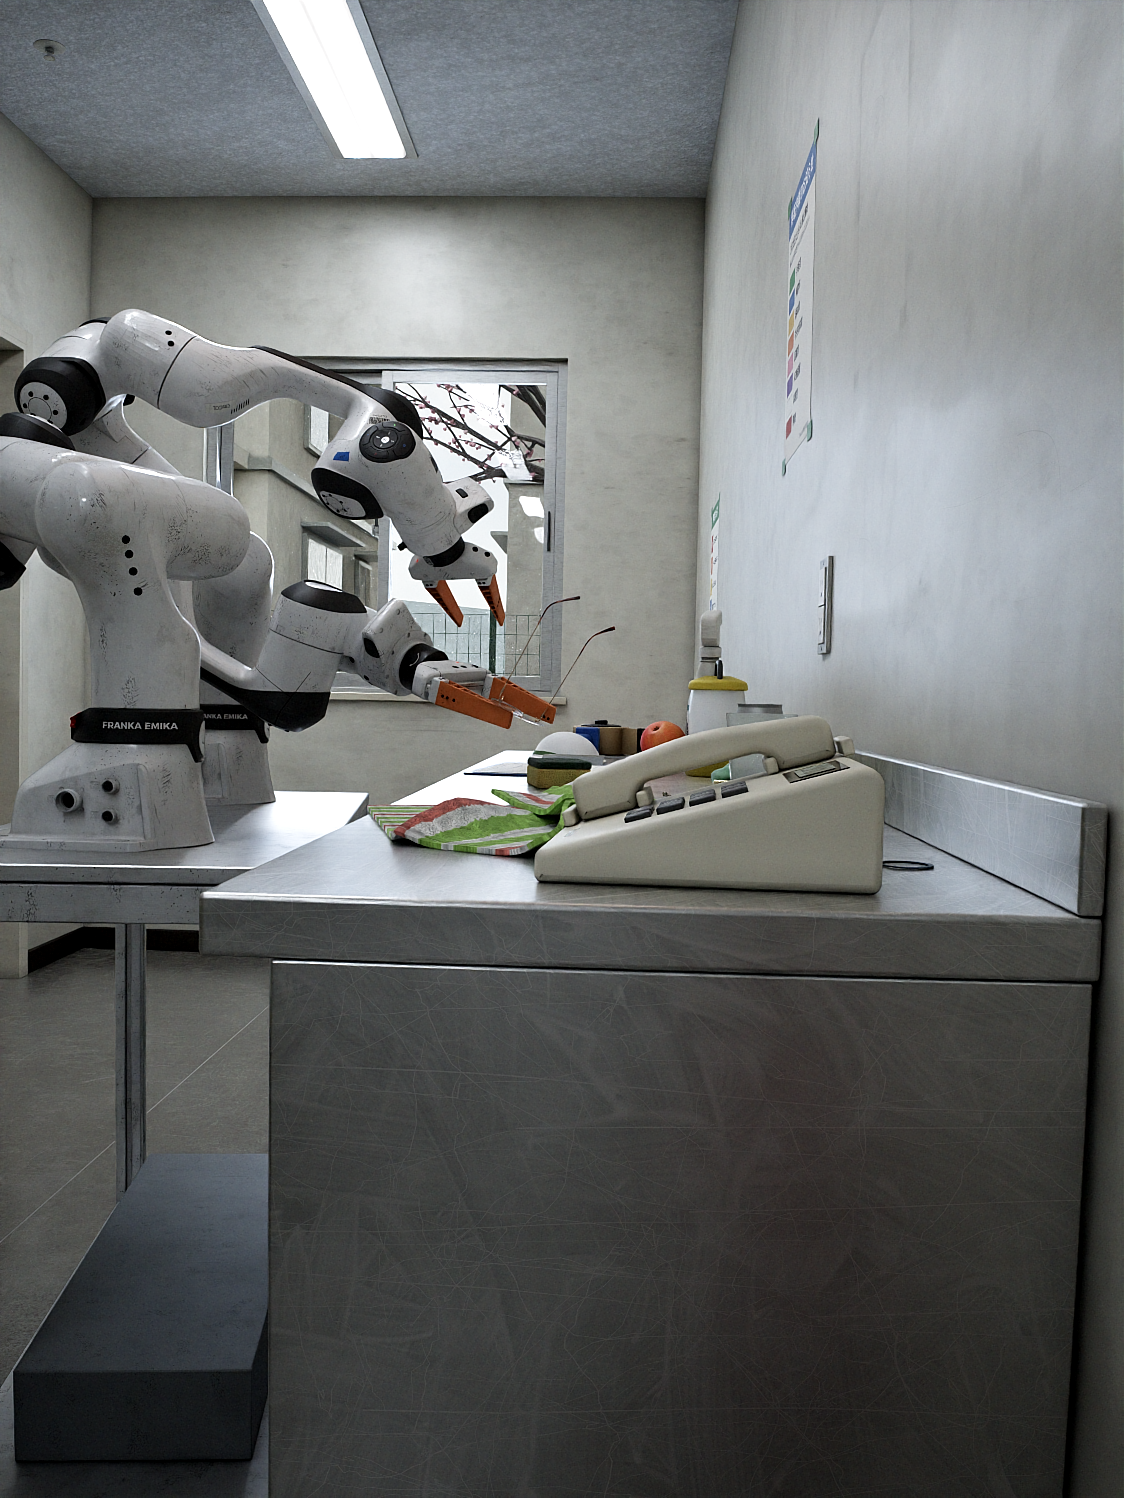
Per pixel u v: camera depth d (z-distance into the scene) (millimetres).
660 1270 708
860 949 696
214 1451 1369
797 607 1963
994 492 924
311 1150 713
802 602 1909
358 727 4762
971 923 693
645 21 3405
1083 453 744
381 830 1050
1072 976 692
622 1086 704
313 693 1618
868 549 1401
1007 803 823
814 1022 699
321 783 4778
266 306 4711
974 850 897
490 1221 711
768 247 2476
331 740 4770
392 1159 712
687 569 4688
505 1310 713
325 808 1840
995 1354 702
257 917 709
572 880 773
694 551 4684
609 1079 705
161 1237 1697
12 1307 2012
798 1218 703
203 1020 3826
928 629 1118
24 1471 1337
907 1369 705
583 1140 707
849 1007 697
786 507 2123
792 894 752
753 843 759
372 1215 714
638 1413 712
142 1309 1495
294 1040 711
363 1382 718
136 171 4475
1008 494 890
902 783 1132
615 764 905
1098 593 716
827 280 1727
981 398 963
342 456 1699
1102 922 698
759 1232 705
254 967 4577
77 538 1269
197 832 1370
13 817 1334
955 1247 701
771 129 2458
